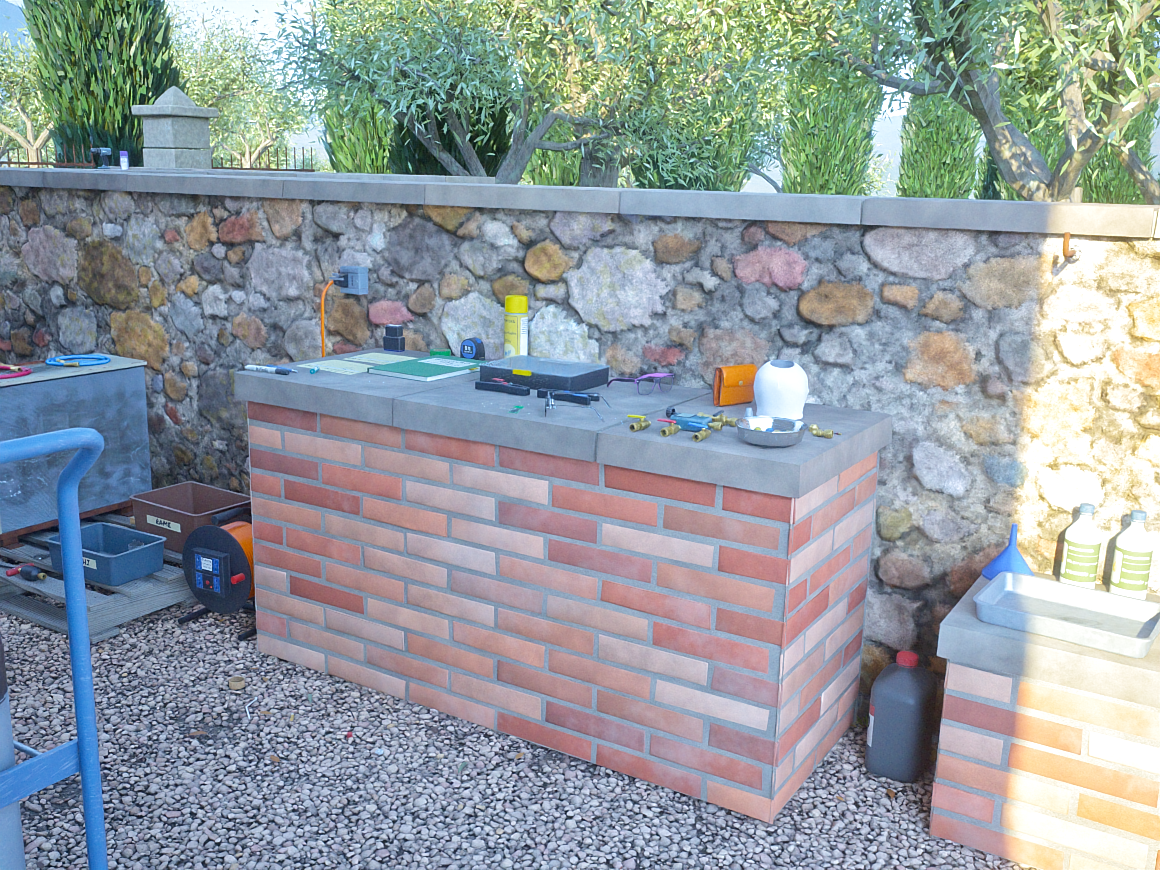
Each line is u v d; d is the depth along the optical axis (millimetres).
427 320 3427
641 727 2535
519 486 2590
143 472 4051
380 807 2436
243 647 3214
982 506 2634
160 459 4201
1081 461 2496
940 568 2714
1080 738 2170
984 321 2559
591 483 2484
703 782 2473
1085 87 8653
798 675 2413
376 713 2851
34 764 1303
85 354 4078
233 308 3858
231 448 3990
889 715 2556
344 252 3538
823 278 2738
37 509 3715
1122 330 2406
